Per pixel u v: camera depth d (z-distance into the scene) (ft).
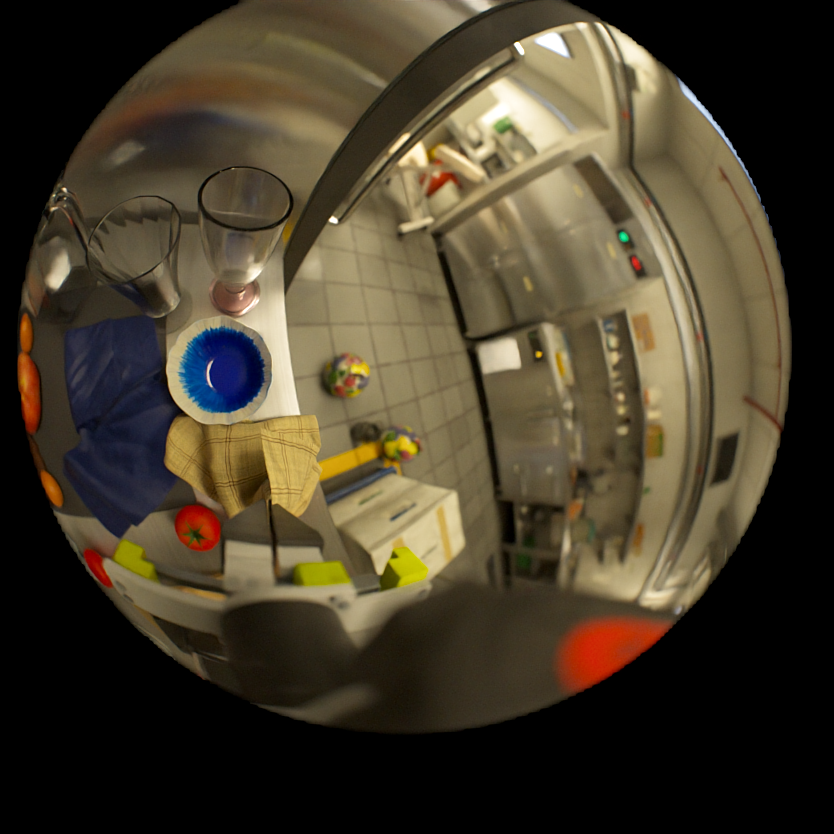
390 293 5.560
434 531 2.188
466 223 6.511
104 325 0.353
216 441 0.535
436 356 6.224
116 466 0.294
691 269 2.882
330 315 4.232
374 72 0.366
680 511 2.498
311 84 0.358
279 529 0.272
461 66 0.357
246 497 0.560
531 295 5.348
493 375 6.765
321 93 0.406
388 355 5.026
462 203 6.680
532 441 5.720
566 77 2.777
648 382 4.439
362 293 4.928
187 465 0.517
